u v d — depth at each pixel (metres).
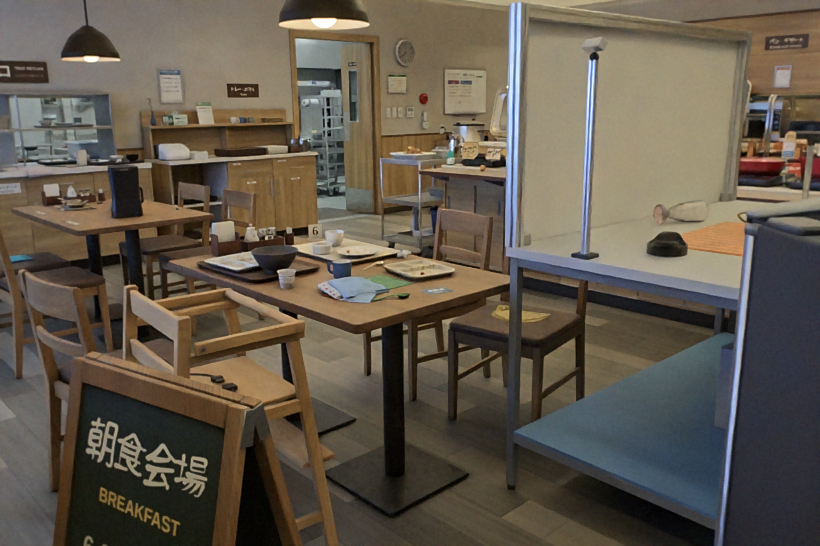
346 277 2.319
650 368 2.951
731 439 0.963
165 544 1.185
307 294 2.278
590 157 2.026
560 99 2.342
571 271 2.116
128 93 6.413
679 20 8.722
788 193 3.678
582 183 2.504
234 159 6.637
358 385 3.403
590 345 3.919
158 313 1.821
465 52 9.265
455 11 9.023
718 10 8.366
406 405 3.169
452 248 3.552
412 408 3.137
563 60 2.318
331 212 8.930
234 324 2.220
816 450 0.780
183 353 1.708
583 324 3.025
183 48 6.691
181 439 1.174
